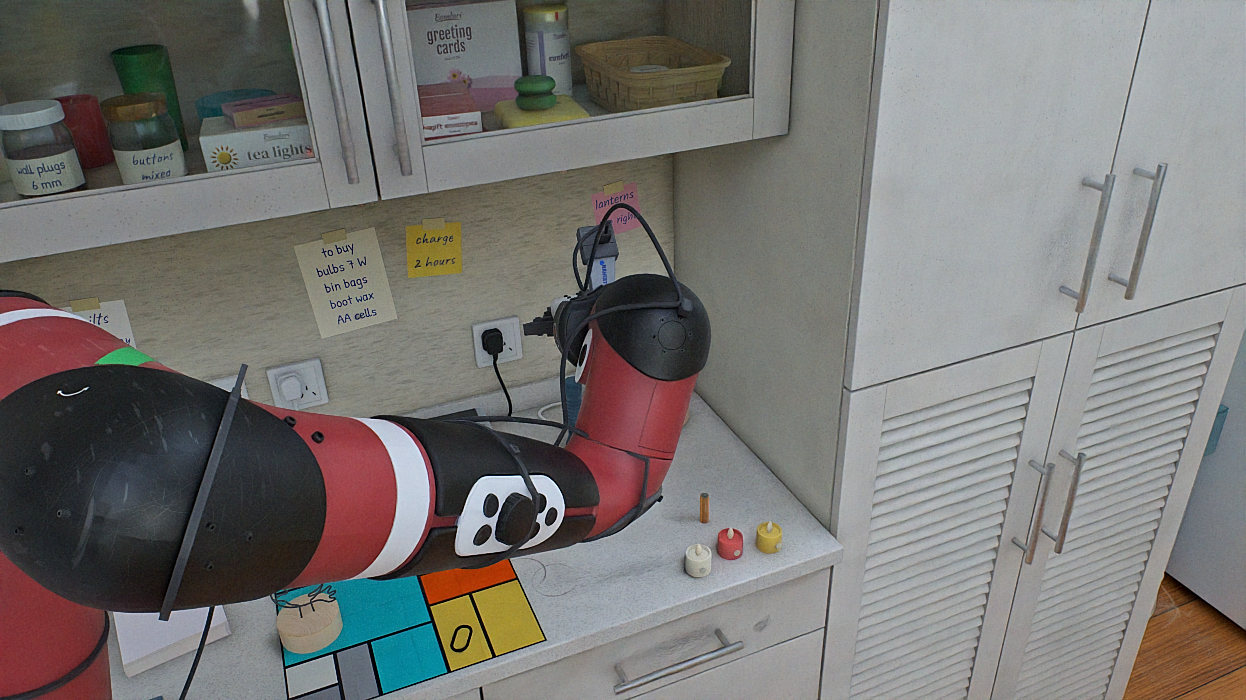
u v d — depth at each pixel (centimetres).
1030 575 162.5
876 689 160.5
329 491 43.8
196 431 38.9
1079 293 128.8
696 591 128.1
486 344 159.0
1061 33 111.8
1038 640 175.2
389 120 103.1
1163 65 120.8
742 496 146.0
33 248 94.8
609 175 157.5
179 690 116.2
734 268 148.4
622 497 69.5
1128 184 128.2
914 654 160.4
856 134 110.9
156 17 121.0
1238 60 125.8
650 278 73.8
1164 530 173.9
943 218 117.5
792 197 127.4
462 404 164.6
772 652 143.3
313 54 97.1
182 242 135.3
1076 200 125.5
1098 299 136.6
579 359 78.4
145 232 98.3
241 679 117.3
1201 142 130.2
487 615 125.4
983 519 151.0
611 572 132.0
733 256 147.8
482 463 54.5
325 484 43.6
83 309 133.9
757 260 140.7
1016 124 115.4
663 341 70.5
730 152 141.2
